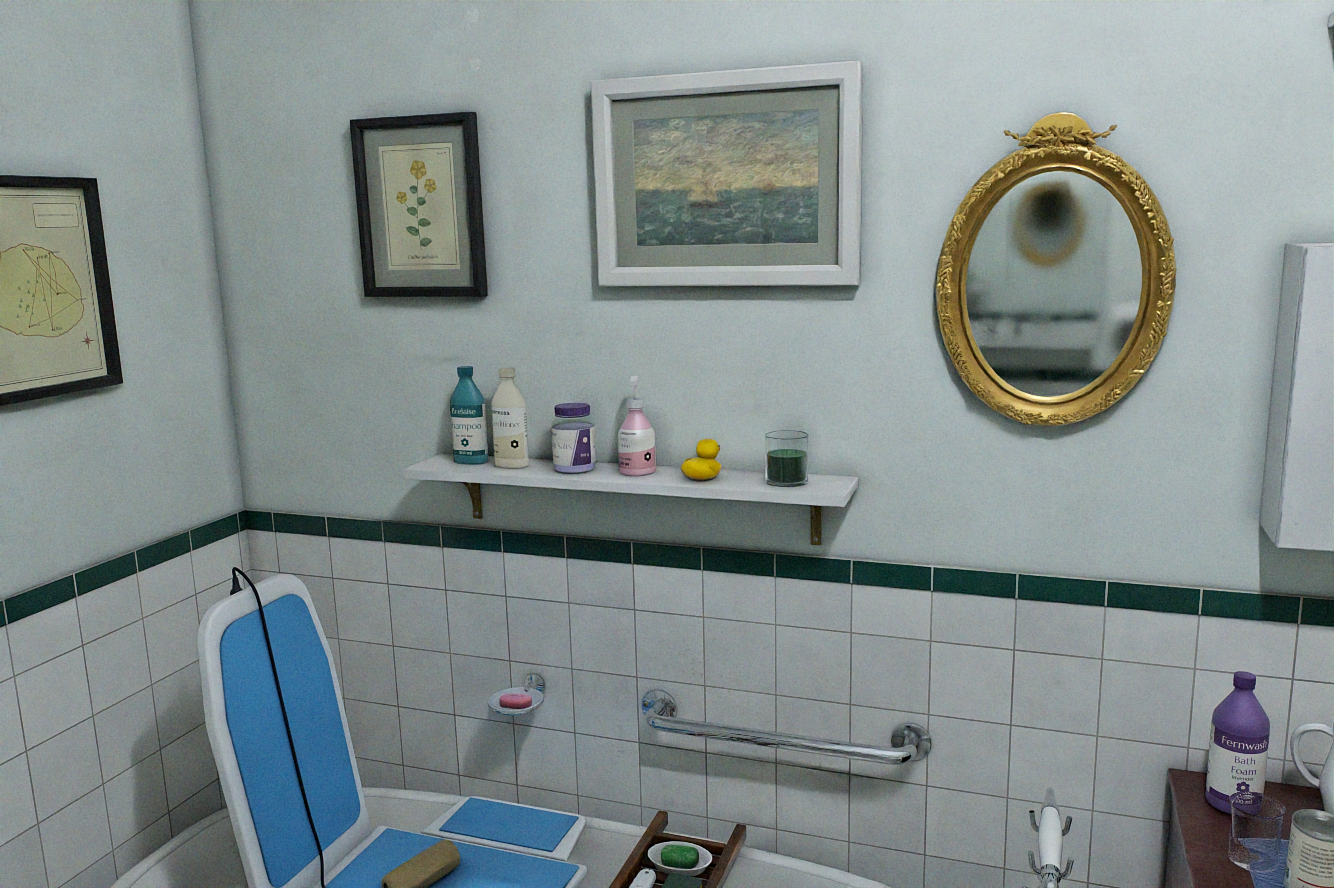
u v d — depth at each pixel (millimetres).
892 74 1821
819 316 1948
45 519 1999
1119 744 1914
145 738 2241
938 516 1949
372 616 2427
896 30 1805
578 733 2302
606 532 2188
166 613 2280
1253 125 1657
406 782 2493
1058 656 1919
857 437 1970
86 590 2079
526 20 2023
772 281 1924
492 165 2108
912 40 1799
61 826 2054
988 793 2016
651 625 2188
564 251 2093
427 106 2130
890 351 1918
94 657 2109
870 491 1983
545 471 2092
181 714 2334
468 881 2007
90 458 2088
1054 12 1719
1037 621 1919
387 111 2162
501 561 2279
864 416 1958
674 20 1928
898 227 1869
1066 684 1924
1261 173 1667
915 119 1823
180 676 2326
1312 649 1774
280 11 2199
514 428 2101
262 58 2236
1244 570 1792
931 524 1956
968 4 1759
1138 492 1824
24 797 1975
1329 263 1532
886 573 1992
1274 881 1560
